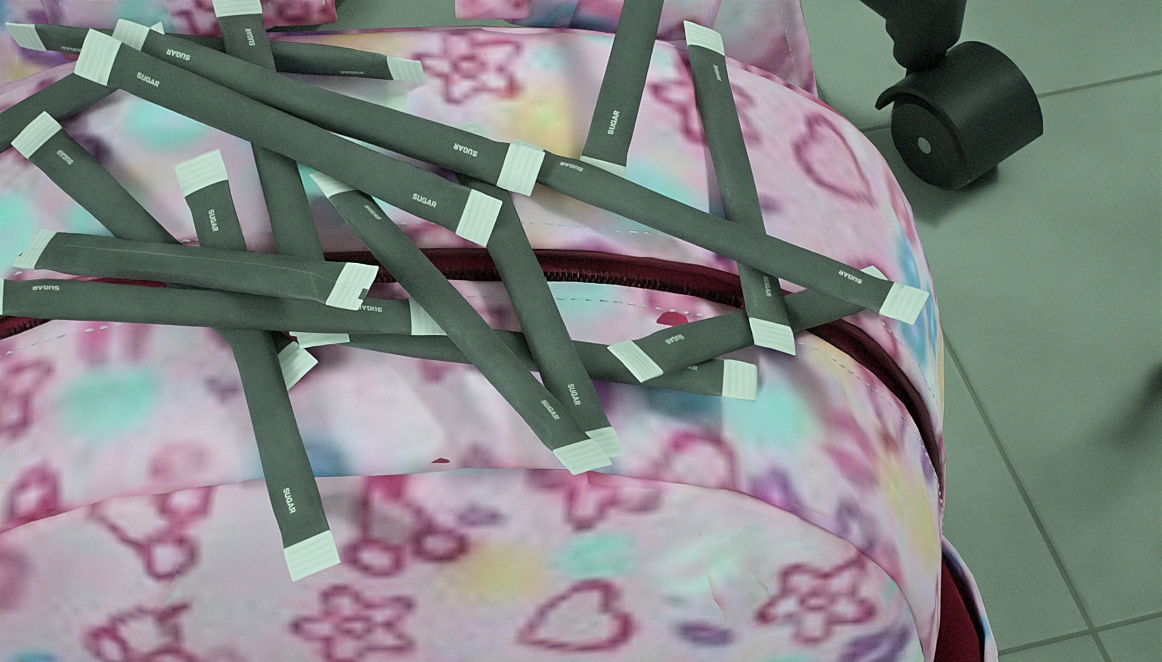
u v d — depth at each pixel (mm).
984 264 1223
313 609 638
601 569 634
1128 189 1256
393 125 652
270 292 608
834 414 657
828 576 650
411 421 619
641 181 667
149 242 636
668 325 648
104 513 617
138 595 626
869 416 672
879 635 667
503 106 676
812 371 660
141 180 663
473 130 667
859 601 657
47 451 625
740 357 650
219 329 630
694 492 626
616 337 640
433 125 654
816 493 642
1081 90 1301
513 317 638
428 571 631
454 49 689
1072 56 1317
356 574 630
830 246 686
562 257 653
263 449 609
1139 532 1123
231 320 613
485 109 675
